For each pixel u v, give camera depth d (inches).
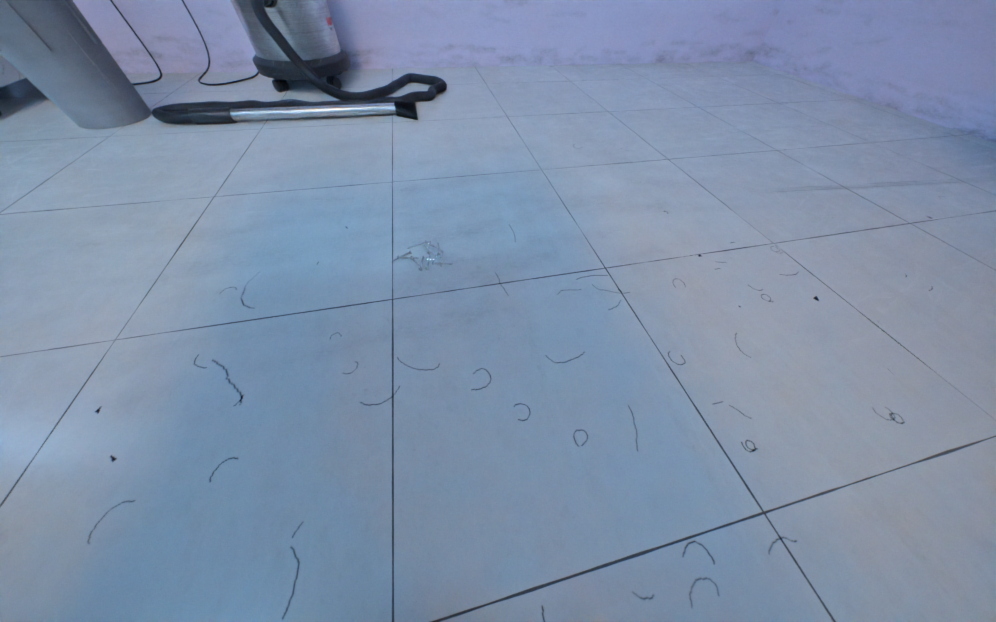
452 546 11.67
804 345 18.29
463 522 12.16
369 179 29.21
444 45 53.77
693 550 11.83
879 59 49.45
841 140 39.50
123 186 27.03
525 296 20.11
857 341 18.61
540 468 13.51
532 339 17.93
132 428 14.03
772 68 64.10
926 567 11.72
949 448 14.65
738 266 22.76
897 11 46.87
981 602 11.13
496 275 21.30
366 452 13.70
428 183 29.08
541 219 25.85
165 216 24.42
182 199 26.03
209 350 16.77
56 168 28.63
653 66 61.84
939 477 13.81
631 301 20.13
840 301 20.76
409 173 30.21
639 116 42.80
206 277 20.28
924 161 36.10
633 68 60.25
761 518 12.58
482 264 21.98
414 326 18.26
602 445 14.22
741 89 53.19
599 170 31.94
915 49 45.77
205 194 26.64
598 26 56.72
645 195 28.96
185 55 47.57
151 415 14.43
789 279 22.02
